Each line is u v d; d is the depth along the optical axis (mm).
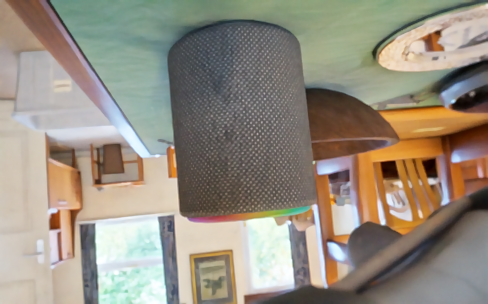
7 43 1876
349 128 378
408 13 286
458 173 897
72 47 285
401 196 3826
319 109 386
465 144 846
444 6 278
